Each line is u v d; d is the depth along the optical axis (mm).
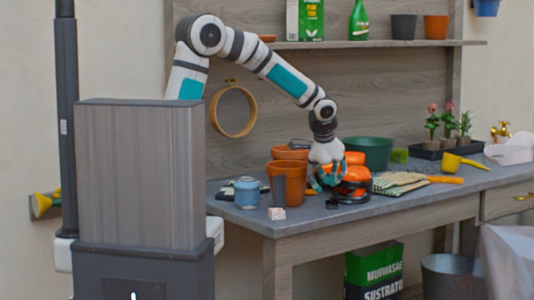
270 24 2435
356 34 2538
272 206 2035
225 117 2340
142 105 1416
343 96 2690
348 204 2051
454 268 2911
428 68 2968
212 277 1536
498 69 3350
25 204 2040
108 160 1454
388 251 2544
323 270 2817
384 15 2765
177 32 1633
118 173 1453
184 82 1603
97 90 2130
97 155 1457
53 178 2083
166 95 1622
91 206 1481
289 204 2025
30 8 1969
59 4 1487
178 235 1447
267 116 2483
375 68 2775
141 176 1443
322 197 2139
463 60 3175
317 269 2796
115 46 2145
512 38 3389
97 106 1439
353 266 2503
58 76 1512
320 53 2591
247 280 2588
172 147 1418
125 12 2149
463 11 3002
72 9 1499
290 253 1888
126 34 2162
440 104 3048
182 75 1603
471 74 3225
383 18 2764
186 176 1421
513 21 3376
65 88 1513
